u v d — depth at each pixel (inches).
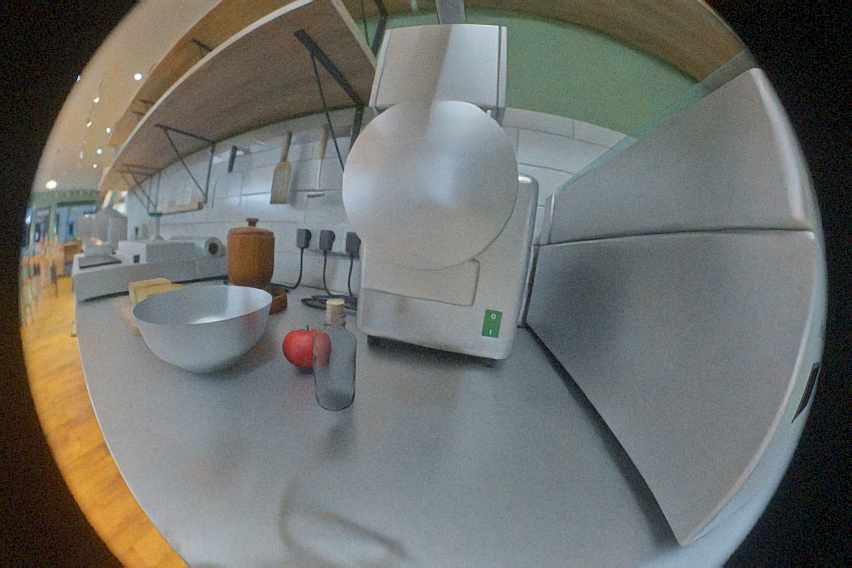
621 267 7.35
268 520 3.05
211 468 3.64
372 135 5.51
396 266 6.38
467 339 11.57
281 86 16.47
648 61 12.65
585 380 8.67
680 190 4.10
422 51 4.77
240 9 11.34
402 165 5.50
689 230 4.02
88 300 7.59
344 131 21.91
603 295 8.47
